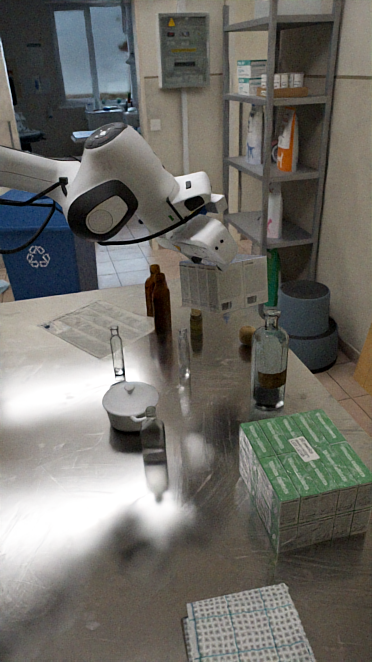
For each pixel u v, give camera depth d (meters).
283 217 3.282
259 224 3.161
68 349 1.212
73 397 1.035
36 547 0.714
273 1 2.244
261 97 2.623
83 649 0.586
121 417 0.900
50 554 0.703
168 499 0.784
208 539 0.716
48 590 0.654
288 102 2.477
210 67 3.934
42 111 7.591
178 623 0.610
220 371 1.103
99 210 0.737
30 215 2.847
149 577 0.666
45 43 7.194
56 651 0.585
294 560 0.681
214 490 0.797
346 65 2.396
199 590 0.647
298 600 0.630
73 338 1.260
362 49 2.260
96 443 0.906
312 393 1.019
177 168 4.235
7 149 0.758
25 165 0.778
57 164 0.808
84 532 0.734
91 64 7.538
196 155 4.227
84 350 1.203
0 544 0.720
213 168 4.320
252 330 1.171
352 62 2.347
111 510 0.768
